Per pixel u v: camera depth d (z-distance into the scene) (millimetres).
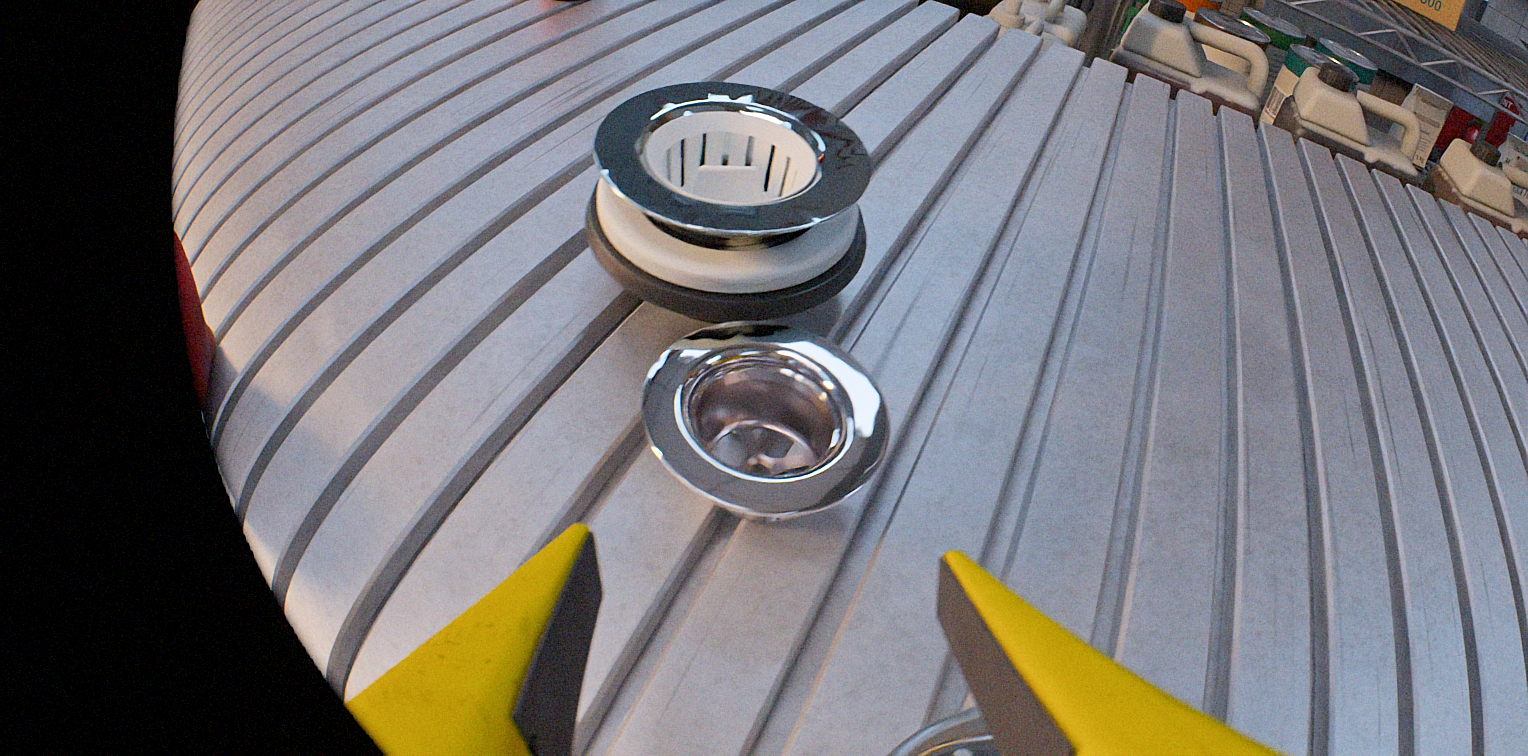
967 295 325
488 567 141
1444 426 332
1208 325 355
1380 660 200
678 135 267
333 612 84
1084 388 293
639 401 218
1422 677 193
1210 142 564
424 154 275
